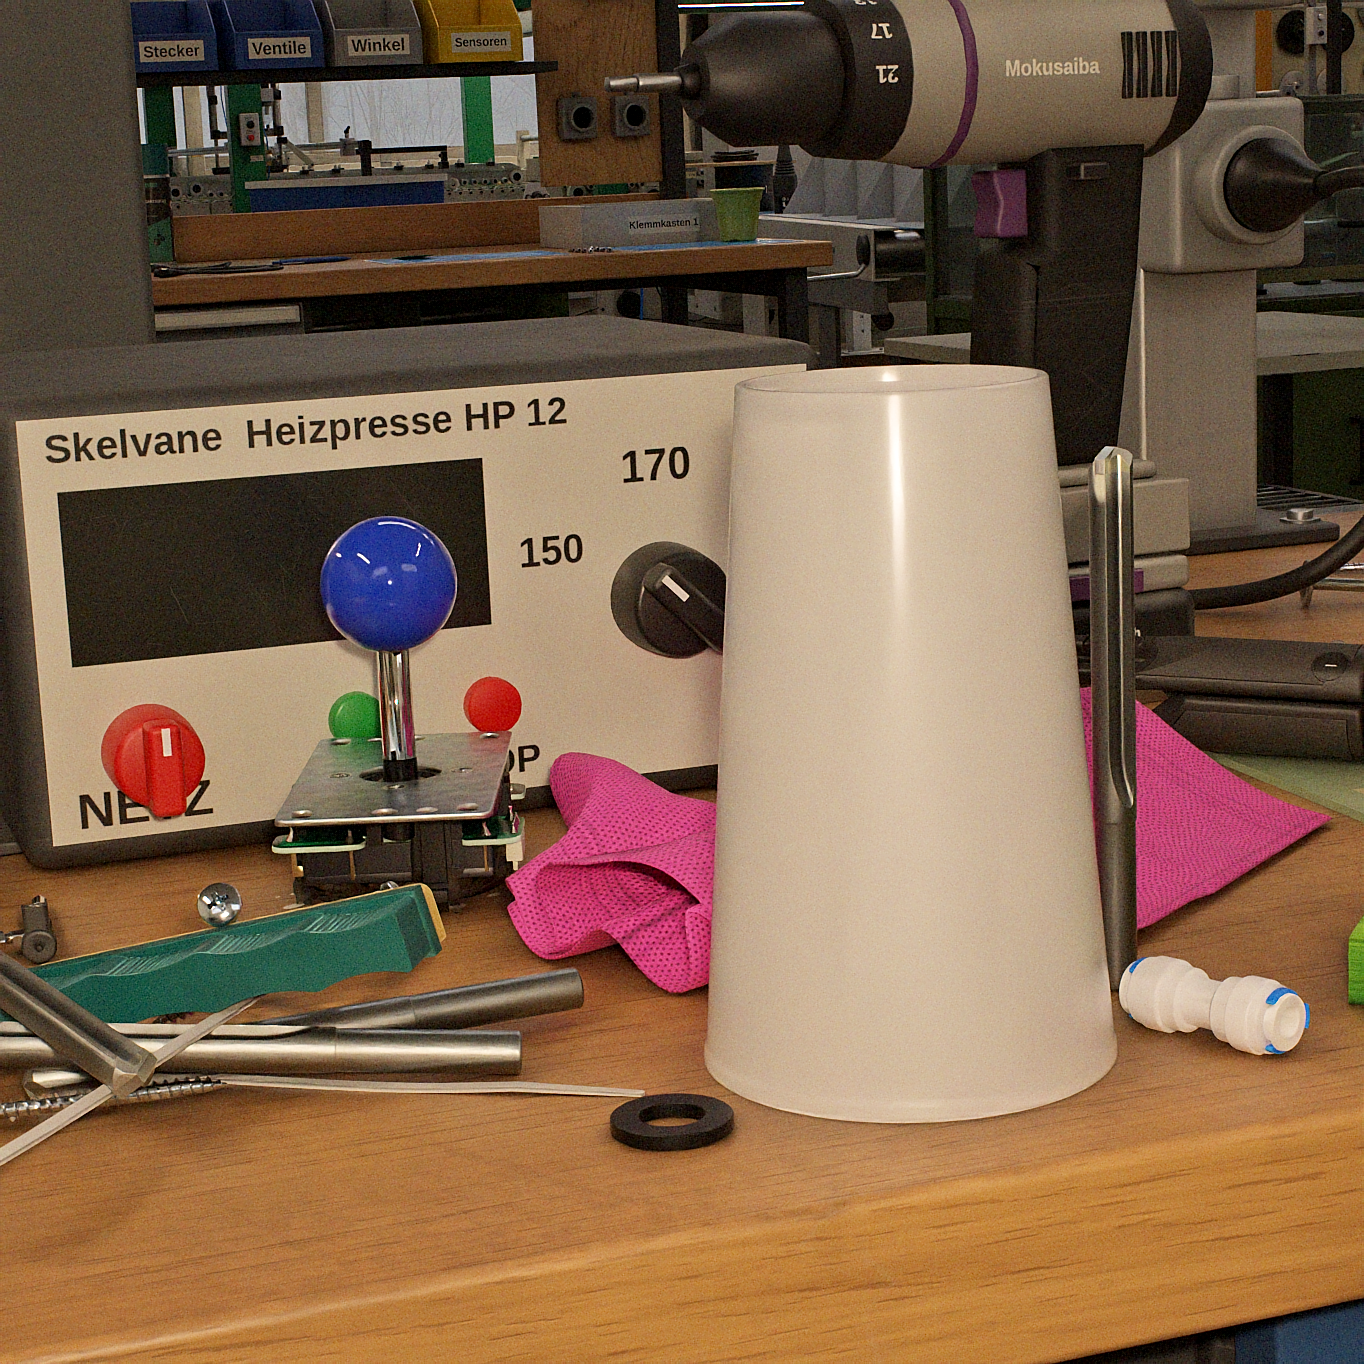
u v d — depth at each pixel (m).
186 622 0.749
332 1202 0.506
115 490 0.736
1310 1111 0.531
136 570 0.742
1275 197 1.132
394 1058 0.564
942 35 0.898
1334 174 1.104
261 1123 0.549
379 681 0.708
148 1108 0.561
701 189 11.894
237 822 0.763
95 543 0.737
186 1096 0.567
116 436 0.734
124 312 1.686
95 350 0.893
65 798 0.745
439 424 0.764
